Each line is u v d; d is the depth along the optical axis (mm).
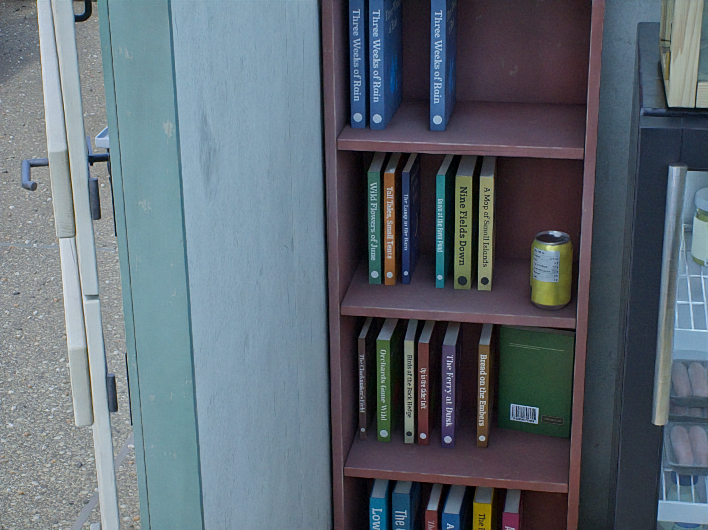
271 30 1864
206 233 1602
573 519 2411
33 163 2419
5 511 3122
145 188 1494
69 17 1430
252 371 1857
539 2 2334
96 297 1556
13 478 3248
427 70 2408
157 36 1429
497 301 2340
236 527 1814
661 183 1762
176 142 1469
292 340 2097
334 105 2206
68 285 1740
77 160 1486
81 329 1624
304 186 2125
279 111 1934
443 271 2381
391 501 2628
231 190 1702
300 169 2091
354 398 2533
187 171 1516
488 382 2455
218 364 1684
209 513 1679
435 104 2243
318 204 2240
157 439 1609
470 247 2357
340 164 2276
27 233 4654
